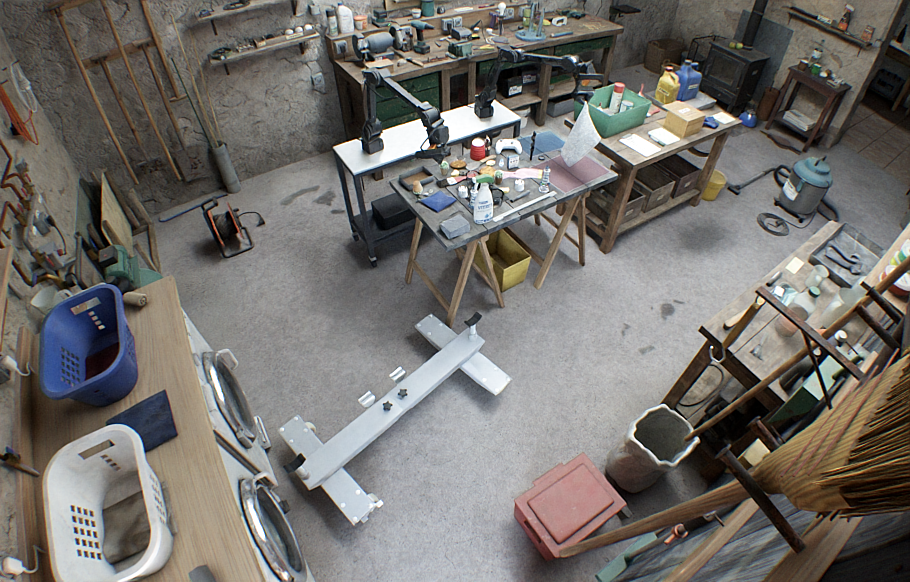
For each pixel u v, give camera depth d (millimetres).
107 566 979
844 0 3517
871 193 3806
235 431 1703
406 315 2752
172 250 3102
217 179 3521
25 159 1911
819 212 3525
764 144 4282
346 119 3735
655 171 3268
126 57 2493
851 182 3911
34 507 1063
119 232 2781
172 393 1384
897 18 3244
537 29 3791
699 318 2761
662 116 2913
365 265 3027
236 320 2694
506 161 2525
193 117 3090
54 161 2393
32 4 2002
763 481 414
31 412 1281
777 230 3363
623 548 1868
